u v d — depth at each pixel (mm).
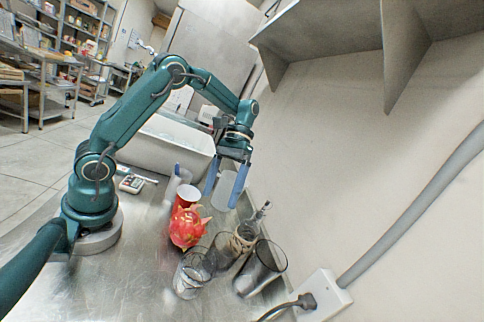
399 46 243
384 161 290
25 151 1263
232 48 1163
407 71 268
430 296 172
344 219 326
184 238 380
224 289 380
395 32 230
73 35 2869
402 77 272
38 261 120
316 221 386
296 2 362
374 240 260
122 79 4429
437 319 163
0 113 1479
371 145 324
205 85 320
